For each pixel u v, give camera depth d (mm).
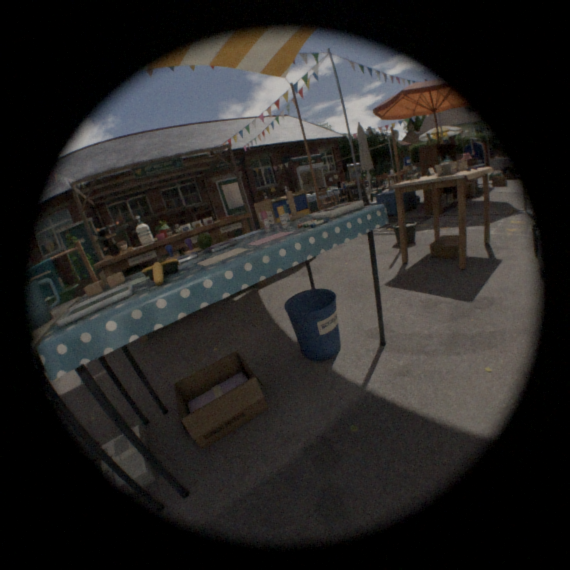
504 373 791
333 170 10771
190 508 657
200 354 1585
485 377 815
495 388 753
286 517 589
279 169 9160
